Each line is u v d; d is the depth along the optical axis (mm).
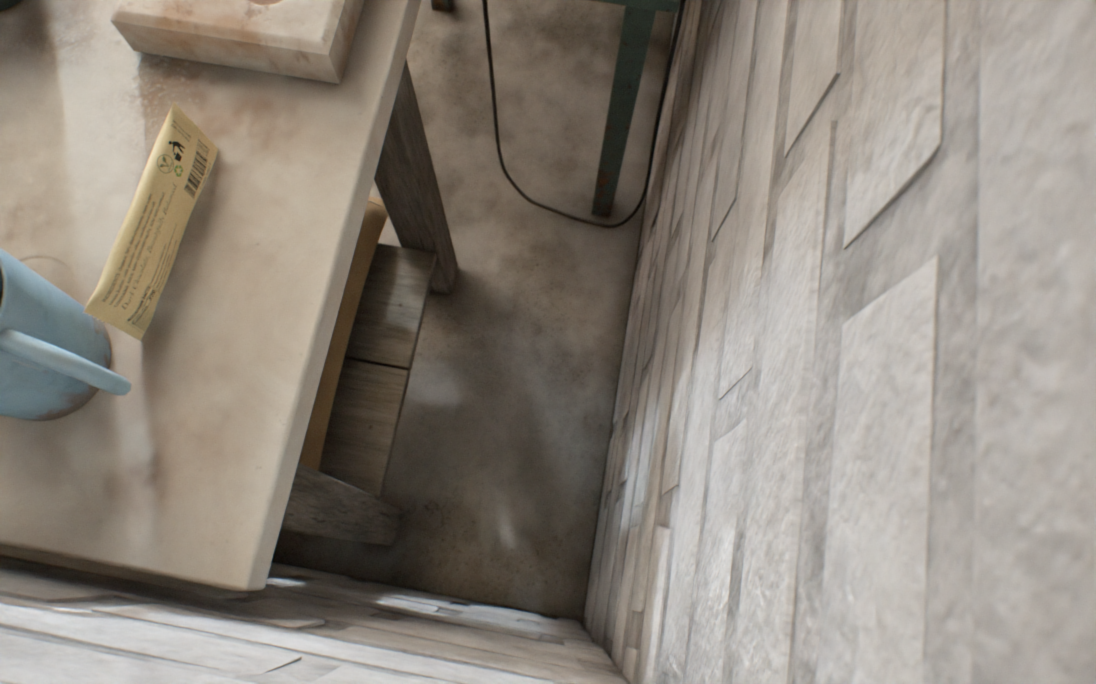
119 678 288
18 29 639
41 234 585
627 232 1412
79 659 306
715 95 704
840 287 281
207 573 514
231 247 583
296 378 553
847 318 268
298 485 710
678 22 888
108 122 614
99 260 579
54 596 454
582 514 1266
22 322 449
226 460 536
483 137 1469
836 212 303
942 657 170
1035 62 171
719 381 469
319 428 1056
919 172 230
